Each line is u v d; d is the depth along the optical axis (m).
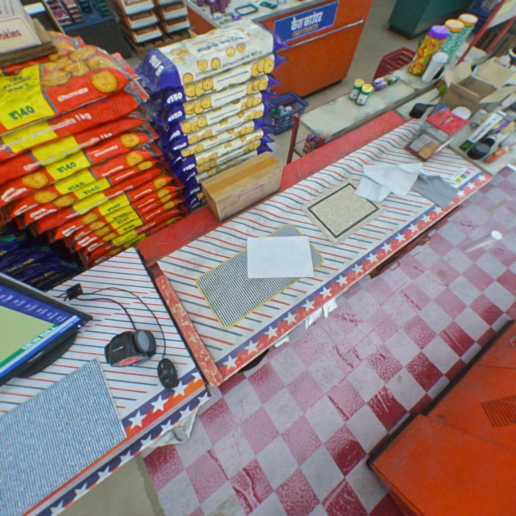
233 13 1.620
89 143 0.590
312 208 1.016
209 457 1.252
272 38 0.652
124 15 2.704
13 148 0.509
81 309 0.728
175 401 0.687
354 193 1.054
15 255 0.710
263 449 1.268
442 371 1.438
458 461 0.930
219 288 0.856
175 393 0.696
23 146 0.516
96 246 0.886
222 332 0.791
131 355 0.610
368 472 1.228
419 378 1.421
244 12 1.680
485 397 1.154
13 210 0.604
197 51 0.604
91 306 0.809
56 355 0.727
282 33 1.873
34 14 1.422
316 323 1.562
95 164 0.641
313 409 1.349
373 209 1.015
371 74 2.878
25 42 0.509
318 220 0.989
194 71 0.595
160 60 0.587
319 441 1.284
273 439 1.287
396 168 1.083
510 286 1.682
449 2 3.095
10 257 0.706
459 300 1.635
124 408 0.679
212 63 0.607
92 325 0.781
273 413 1.340
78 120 0.535
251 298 0.840
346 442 1.283
